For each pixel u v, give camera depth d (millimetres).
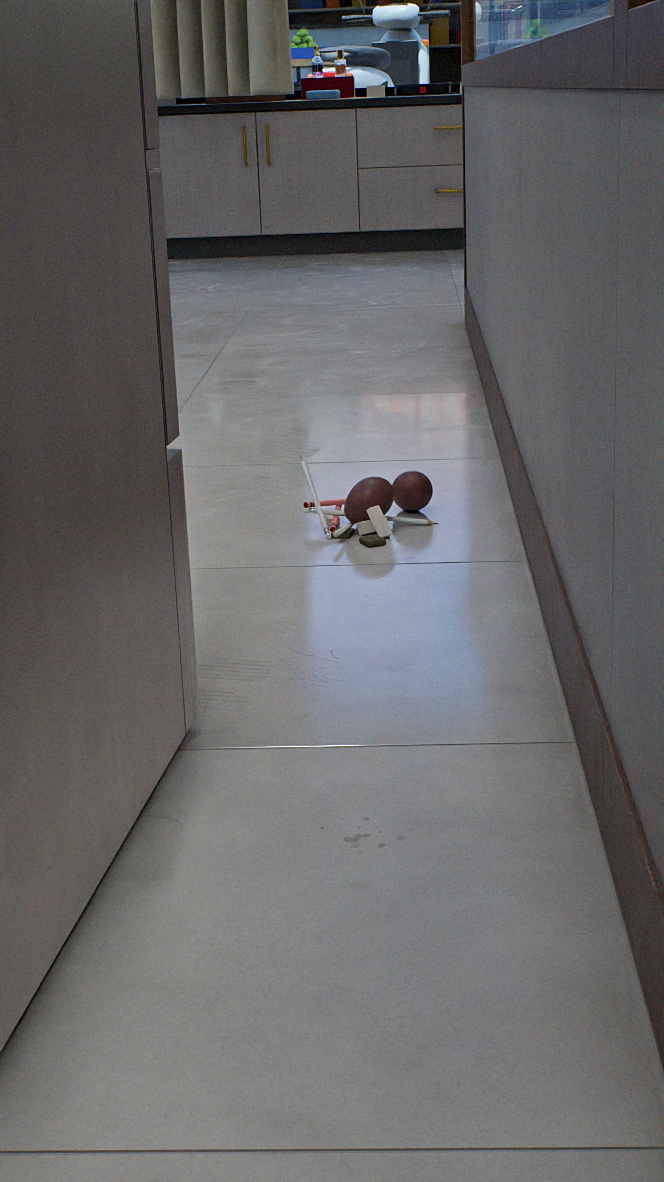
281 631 1836
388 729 1544
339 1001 1088
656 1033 1030
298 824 1352
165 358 1429
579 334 1438
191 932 1185
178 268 5707
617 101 1147
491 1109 967
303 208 5907
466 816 1355
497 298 2724
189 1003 1092
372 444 2777
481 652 1743
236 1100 985
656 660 1025
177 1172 922
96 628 1220
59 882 1133
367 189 5877
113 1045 1048
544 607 1835
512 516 2282
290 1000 1091
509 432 2403
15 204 1035
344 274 5322
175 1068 1020
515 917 1188
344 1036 1047
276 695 1642
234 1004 1089
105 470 1241
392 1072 1007
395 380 3371
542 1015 1062
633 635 1130
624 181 1120
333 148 5839
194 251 6028
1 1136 960
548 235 1725
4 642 1019
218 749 1513
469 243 3859
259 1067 1018
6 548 1022
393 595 1950
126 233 1297
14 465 1036
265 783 1435
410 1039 1041
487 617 1856
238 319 4368
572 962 1124
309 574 2047
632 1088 982
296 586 2000
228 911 1213
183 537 1496
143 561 1354
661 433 982
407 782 1425
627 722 1173
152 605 1385
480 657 1728
